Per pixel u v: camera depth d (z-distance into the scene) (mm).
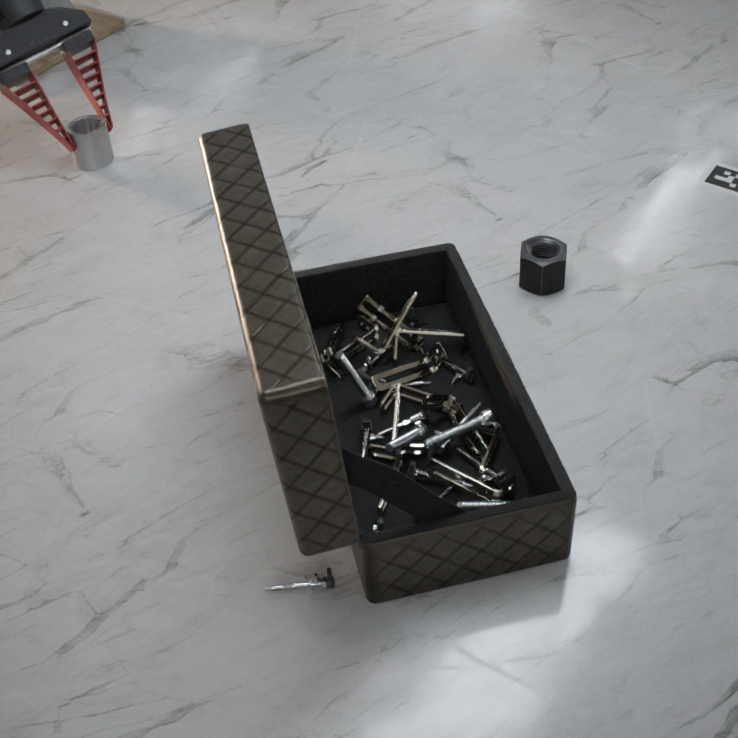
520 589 768
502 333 965
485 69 1317
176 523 830
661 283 1003
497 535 745
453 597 767
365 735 692
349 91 1294
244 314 669
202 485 856
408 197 1125
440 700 708
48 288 1051
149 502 846
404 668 727
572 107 1241
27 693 725
